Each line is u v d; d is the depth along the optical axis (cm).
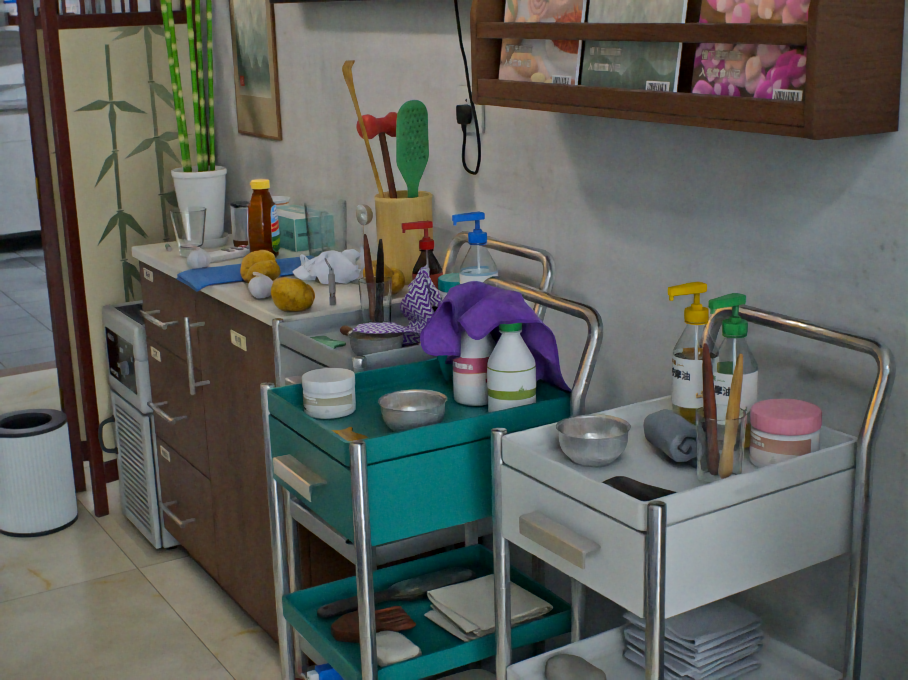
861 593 160.5
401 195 256.1
